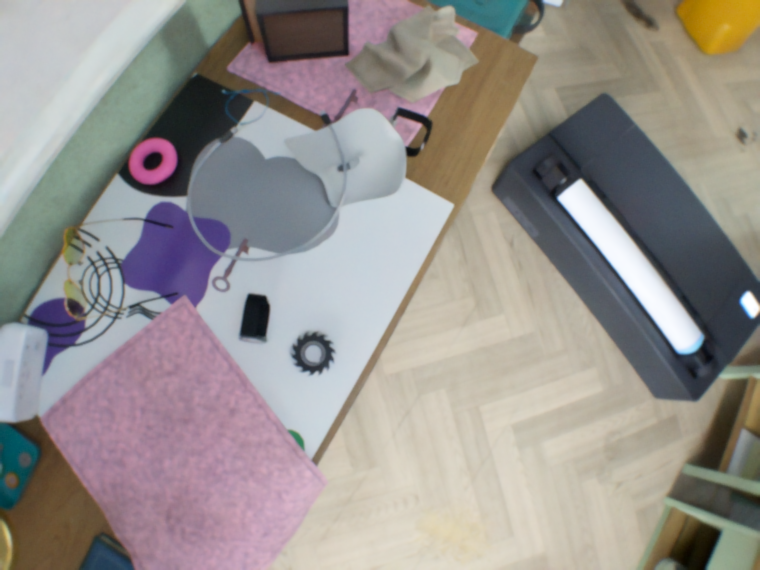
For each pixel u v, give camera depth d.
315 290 0.575
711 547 1.172
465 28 0.674
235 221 0.593
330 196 0.597
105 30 0.457
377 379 1.333
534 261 1.427
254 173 0.609
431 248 0.594
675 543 1.182
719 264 1.227
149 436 0.525
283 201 0.601
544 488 1.269
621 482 1.274
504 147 1.516
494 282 1.408
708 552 1.172
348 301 0.573
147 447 0.522
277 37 0.601
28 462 0.511
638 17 1.693
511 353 1.359
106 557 0.477
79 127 0.506
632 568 1.210
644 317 1.190
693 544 1.181
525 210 1.353
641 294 1.172
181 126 0.624
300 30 0.593
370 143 0.592
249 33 0.627
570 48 1.630
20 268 0.526
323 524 1.236
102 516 0.506
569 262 1.315
